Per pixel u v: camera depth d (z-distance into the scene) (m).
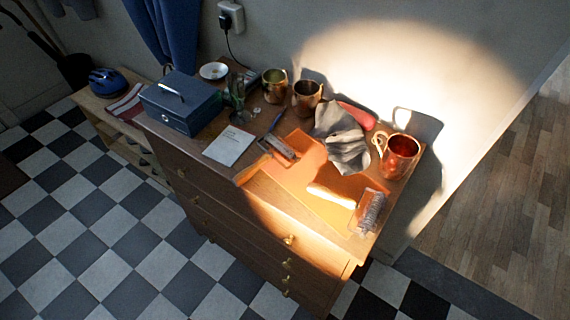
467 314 1.445
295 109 0.981
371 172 0.869
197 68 1.411
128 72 1.828
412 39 0.761
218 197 1.050
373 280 1.543
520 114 2.298
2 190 1.872
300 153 0.878
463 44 0.702
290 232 0.878
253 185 0.842
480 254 1.626
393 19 0.756
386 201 0.773
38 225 1.732
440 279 1.545
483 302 1.478
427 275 1.558
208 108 0.955
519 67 0.668
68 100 2.400
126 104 1.598
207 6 1.106
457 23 0.681
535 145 2.105
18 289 1.516
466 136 0.850
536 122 2.245
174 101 0.923
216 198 1.072
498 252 1.633
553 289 1.515
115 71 1.651
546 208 1.799
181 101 0.918
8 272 1.568
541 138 2.146
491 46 0.673
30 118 2.274
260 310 1.456
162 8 1.051
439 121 0.868
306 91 1.019
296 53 1.008
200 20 1.178
